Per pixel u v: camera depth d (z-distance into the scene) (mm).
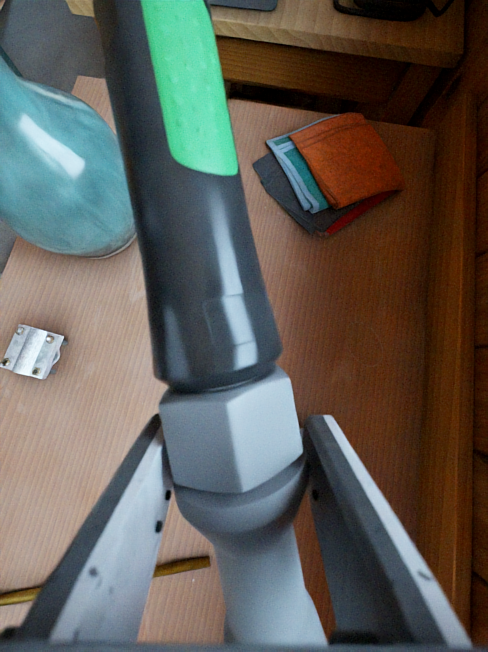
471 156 361
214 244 64
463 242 336
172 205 64
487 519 261
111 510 53
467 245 335
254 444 65
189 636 304
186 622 307
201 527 65
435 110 484
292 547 77
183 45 63
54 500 331
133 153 66
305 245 400
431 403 338
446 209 376
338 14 437
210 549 321
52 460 340
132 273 390
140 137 64
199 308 63
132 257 395
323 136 403
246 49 491
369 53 442
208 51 68
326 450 72
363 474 63
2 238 1333
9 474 337
